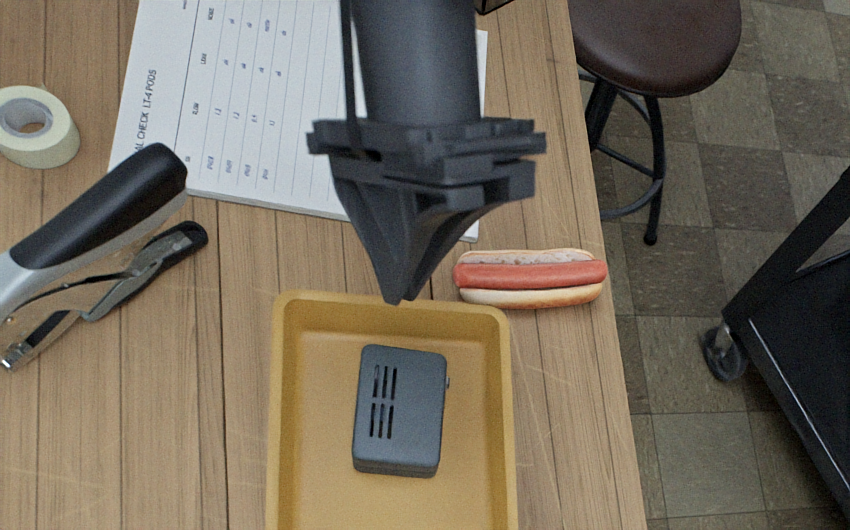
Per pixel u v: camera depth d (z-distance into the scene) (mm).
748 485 1469
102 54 543
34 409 476
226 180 538
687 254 1558
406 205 367
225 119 549
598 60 994
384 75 315
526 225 609
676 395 1471
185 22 558
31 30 532
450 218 377
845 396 1343
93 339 495
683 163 1611
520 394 573
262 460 508
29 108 505
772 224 1642
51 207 508
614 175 1553
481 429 553
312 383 526
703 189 1610
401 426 497
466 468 543
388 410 497
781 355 1325
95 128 529
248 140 550
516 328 585
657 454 1428
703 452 1458
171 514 484
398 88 316
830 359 1354
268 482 462
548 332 592
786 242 1147
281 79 569
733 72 1715
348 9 304
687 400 1475
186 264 524
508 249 599
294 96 569
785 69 1764
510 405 520
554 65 655
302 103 569
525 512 552
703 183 1614
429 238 372
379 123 329
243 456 505
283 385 482
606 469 578
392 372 504
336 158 360
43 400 478
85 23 544
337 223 563
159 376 502
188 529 485
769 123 1709
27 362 481
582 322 603
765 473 1487
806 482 1509
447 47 312
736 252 1595
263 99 561
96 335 496
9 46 525
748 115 1697
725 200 1620
